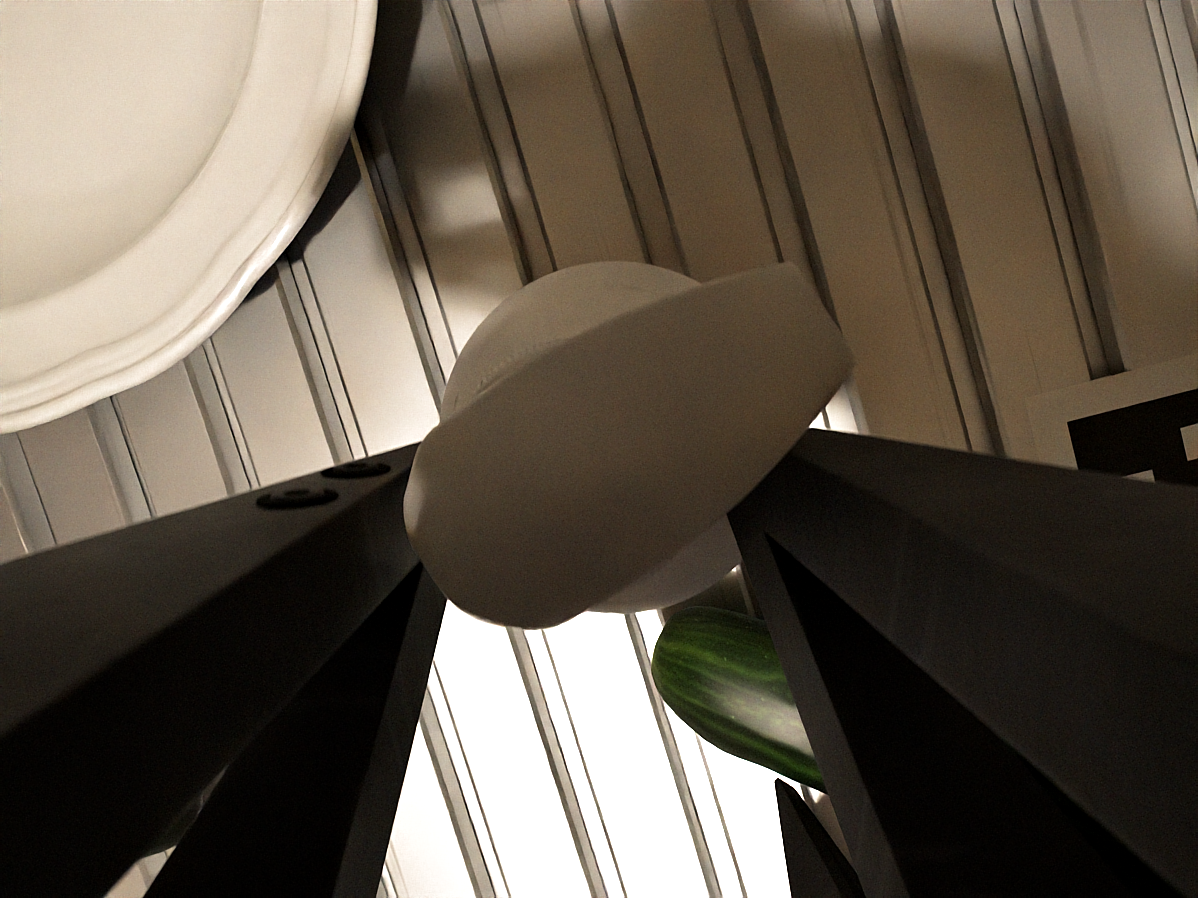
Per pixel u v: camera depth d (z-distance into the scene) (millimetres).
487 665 264
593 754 263
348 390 259
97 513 272
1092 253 236
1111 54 228
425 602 86
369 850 70
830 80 236
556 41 242
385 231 254
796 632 80
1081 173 232
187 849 65
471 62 257
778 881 261
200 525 61
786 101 237
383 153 262
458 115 247
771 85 237
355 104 202
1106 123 229
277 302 259
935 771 67
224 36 237
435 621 89
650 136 242
